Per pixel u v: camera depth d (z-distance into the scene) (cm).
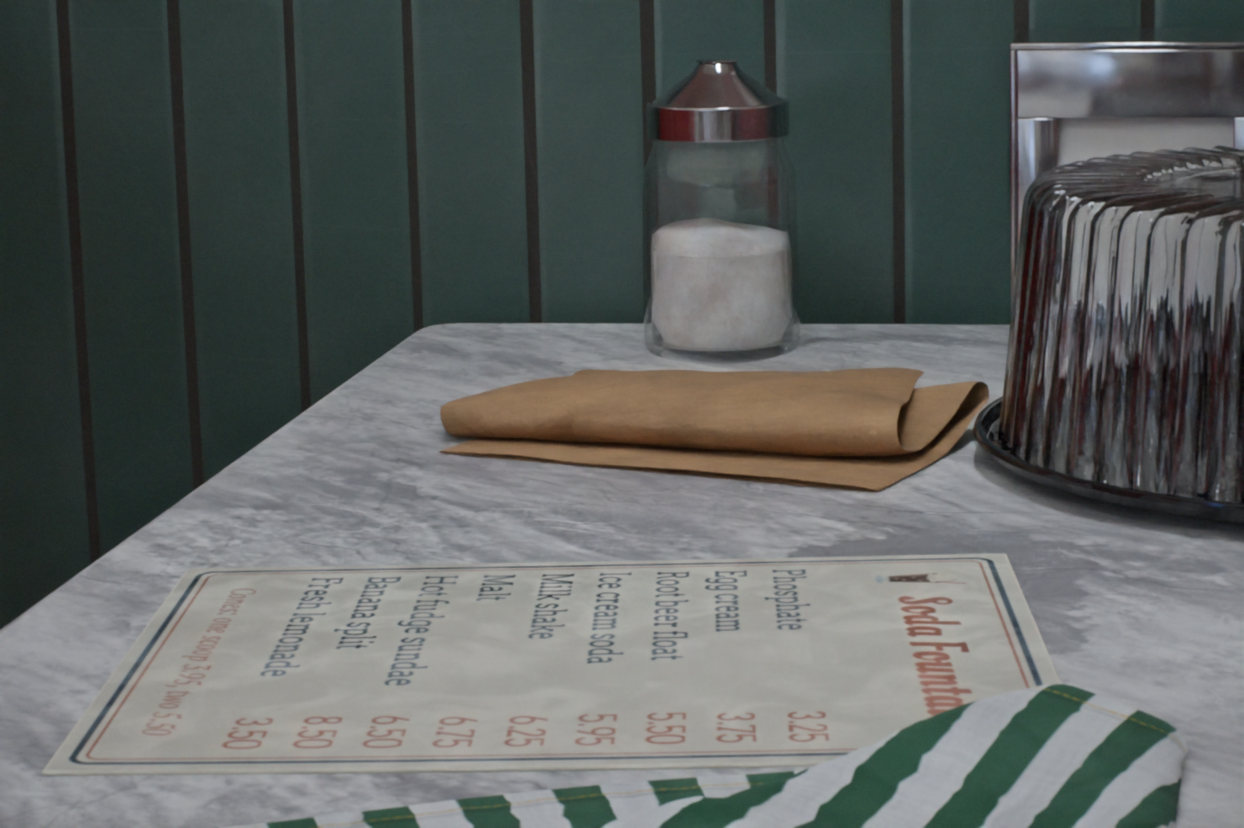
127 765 73.2
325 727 76.1
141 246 150.8
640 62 144.1
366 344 149.6
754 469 106.3
